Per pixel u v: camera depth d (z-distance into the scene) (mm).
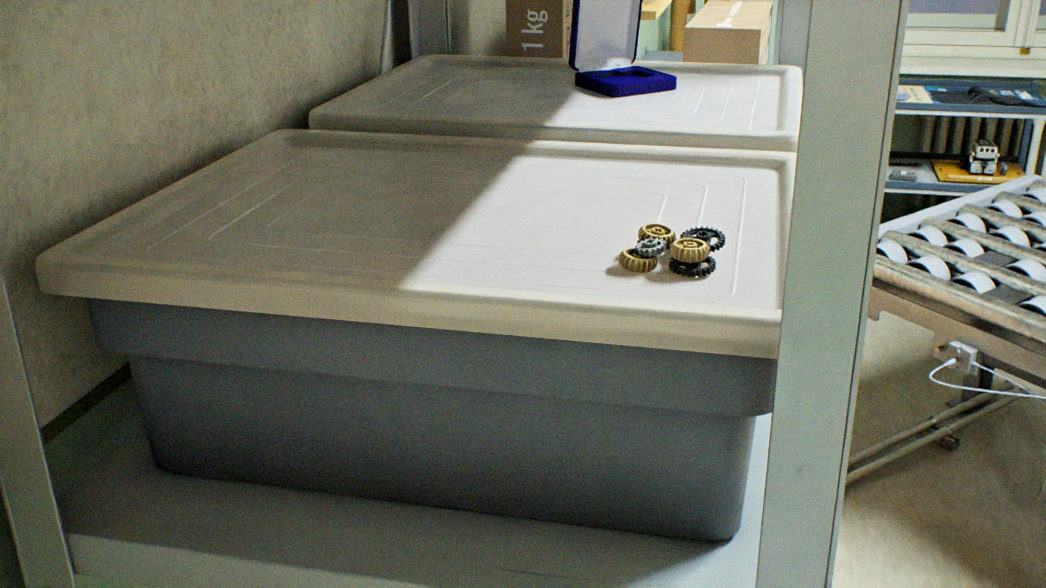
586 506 574
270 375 585
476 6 1510
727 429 532
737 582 537
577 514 578
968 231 2679
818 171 401
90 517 598
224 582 570
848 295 418
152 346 582
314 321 549
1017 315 2237
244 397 597
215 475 629
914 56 4262
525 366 530
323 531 583
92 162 665
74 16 636
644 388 520
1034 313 2227
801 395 440
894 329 3914
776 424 449
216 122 813
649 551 562
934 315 2413
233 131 840
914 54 4258
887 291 2527
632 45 1061
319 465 606
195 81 778
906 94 3808
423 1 1191
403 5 1208
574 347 519
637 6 1041
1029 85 3952
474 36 1512
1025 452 3086
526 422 558
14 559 621
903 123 4318
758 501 605
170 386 606
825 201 405
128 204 707
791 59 1121
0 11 575
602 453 556
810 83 389
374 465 596
